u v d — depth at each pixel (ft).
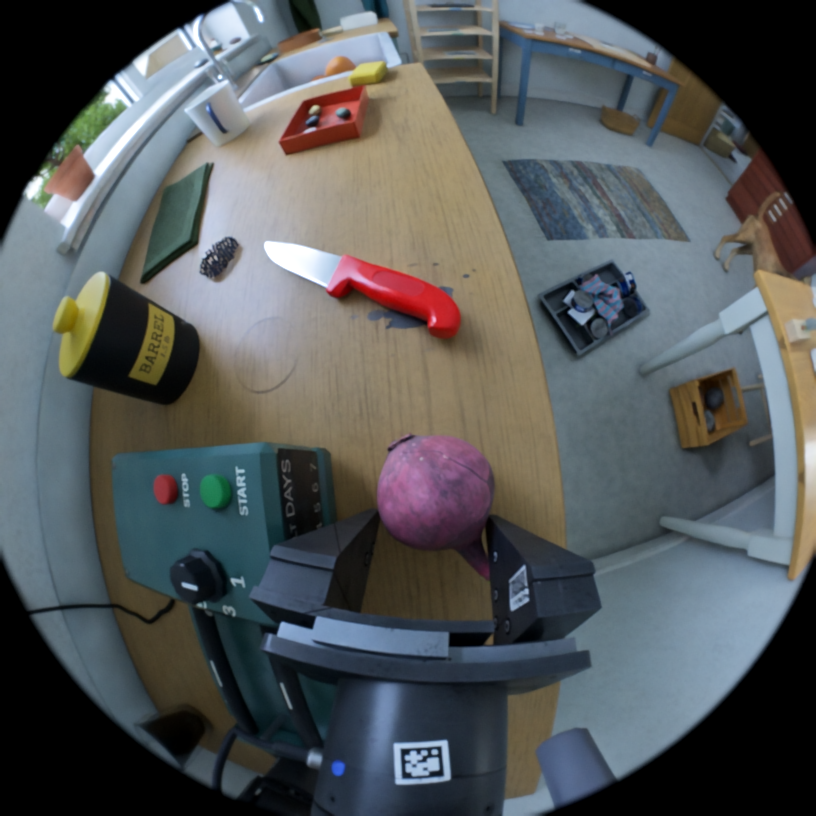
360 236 0.876
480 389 0.736
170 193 1.150
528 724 0.507
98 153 0.899
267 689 0.544
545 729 0.489
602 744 0.547
